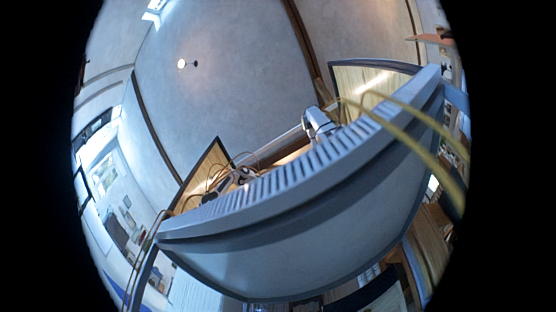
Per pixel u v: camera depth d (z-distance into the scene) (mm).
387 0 1053
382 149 134
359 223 228
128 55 1160
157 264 2605
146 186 3129
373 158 137
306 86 2013
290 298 511
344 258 314
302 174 151
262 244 176
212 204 205
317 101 2101
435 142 125
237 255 269
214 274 382
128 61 1274
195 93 2029
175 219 240
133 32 910
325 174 135
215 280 436
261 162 2480
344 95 871
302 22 1572
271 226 162
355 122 153
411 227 326
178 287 1080
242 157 2519
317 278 385
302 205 161
